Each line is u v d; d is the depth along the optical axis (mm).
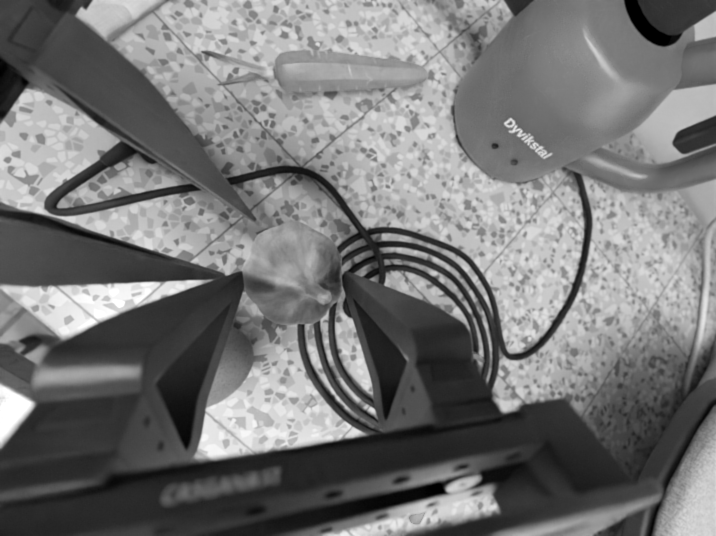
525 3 188
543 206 306
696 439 200
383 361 112
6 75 95
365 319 125
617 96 176
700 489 185
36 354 896
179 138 101
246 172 233
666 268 346
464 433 65
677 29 159
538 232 302
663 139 364
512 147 233
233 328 195
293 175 243
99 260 94
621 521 307
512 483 77
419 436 63
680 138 215
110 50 83
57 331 197
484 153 256
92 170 196
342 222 251
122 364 59
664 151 372
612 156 260
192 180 122
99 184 208
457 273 276
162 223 216
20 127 198
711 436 196
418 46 280
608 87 173
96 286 204
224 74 234
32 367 269
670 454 202
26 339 849
